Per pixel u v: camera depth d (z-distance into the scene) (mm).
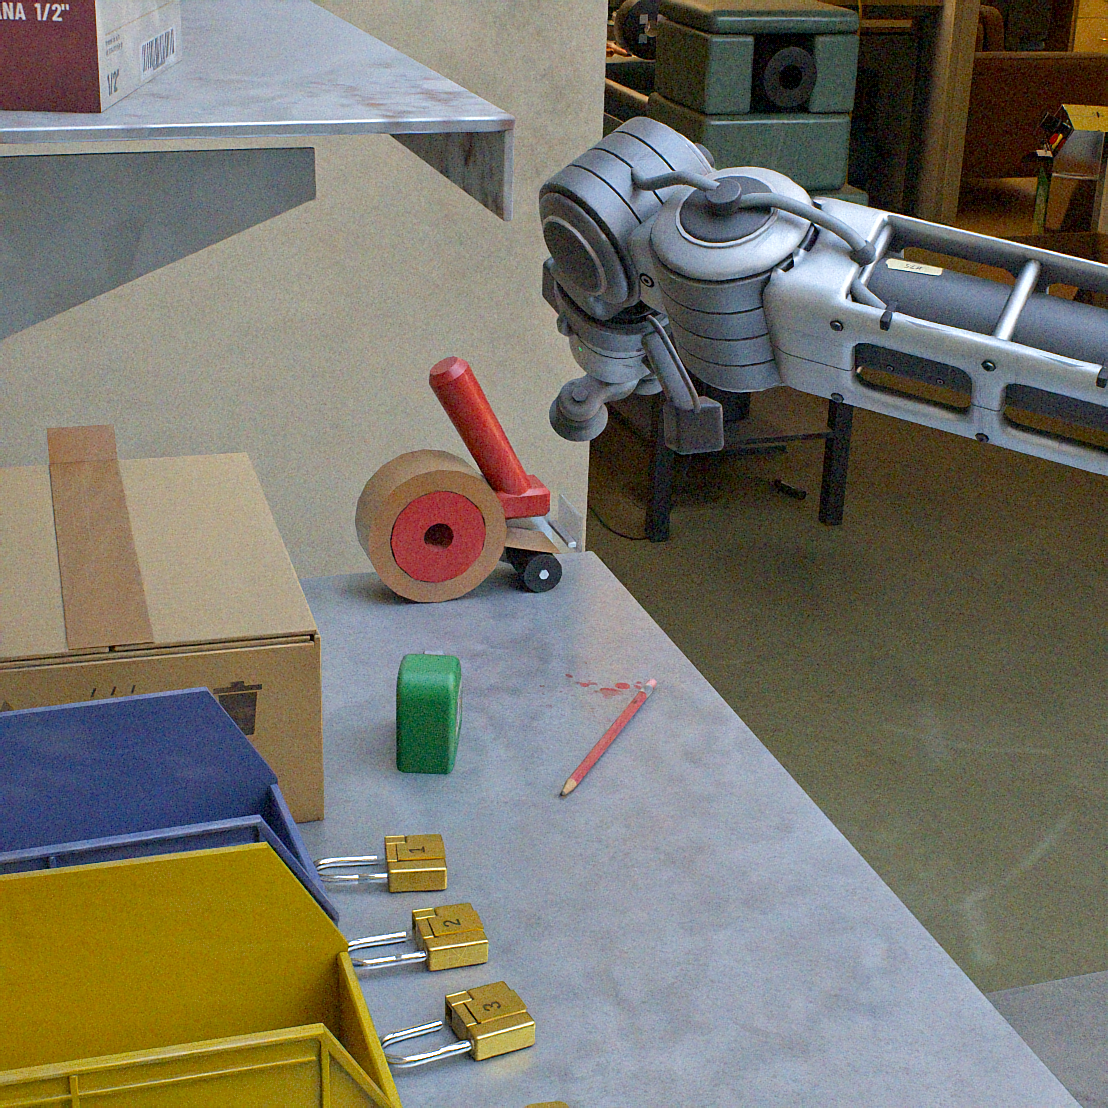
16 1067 871
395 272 1716
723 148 3546
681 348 826
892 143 7083
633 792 1176
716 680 3246
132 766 1015
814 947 1024
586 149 1729
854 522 3978
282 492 1763
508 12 1657
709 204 777
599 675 1330
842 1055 936
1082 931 2557
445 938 993
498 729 1248
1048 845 2767
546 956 1007
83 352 1652
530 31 1670
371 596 1444
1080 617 3552
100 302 1640
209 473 1316
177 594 1120
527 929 1031
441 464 1409
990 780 2946
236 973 888
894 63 7009
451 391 1388
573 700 1292
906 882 2659
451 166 534
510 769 1198
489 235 1731
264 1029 905
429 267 1724
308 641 1084
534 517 1493
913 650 3388
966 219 6929
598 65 1702
